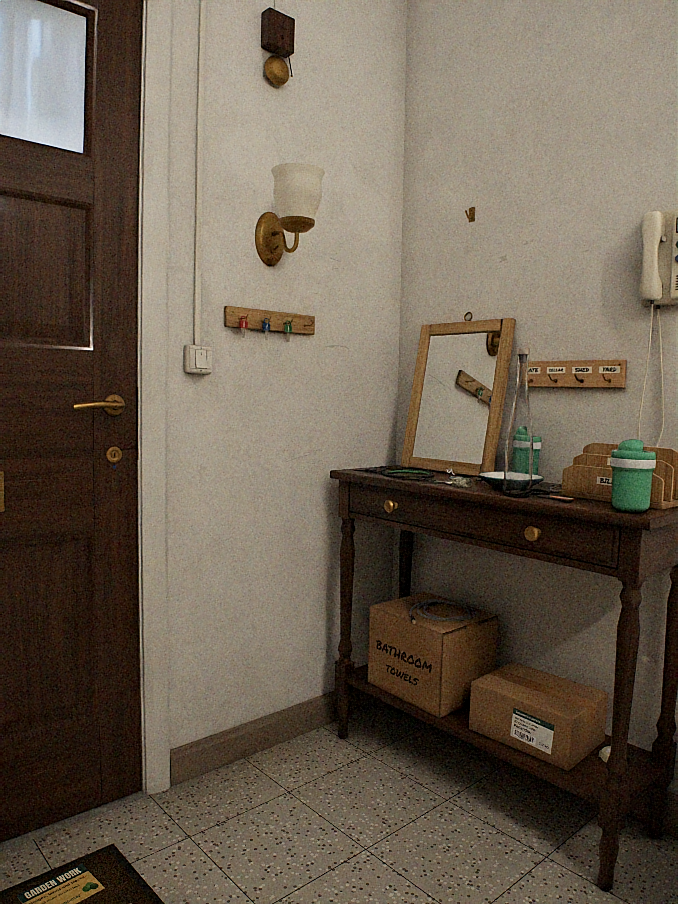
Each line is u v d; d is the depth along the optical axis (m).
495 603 1.960
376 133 2.075
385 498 1.820
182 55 1.616
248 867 1.440
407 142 2.149
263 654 1.934
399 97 2.130
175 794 1.706
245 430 1.833
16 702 1.477
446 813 1.653
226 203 1.736
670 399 1.554
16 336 1.429
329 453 2.046
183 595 1.741
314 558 2.038
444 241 2.051
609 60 1.622
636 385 1.616
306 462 1.987
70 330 1.502
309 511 2.010
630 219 1.607
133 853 1.471
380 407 2.179
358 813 1.648
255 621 1.905
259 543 1.894
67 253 1.480
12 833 1.481
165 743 1.716
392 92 2.108
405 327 2.190
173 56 1.601
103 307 1.542
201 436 1.742
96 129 1.494
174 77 1.608
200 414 1.735
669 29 1.505
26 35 1.391
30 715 1.500
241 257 1.781
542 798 1.719
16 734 1.486
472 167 1.958
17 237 1.406
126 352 1.589
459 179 1.997
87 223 1.508
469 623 1.796
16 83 1.388
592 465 1.538
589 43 1.659
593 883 1.398
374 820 1.621
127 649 1.647
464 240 1.993
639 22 1.558
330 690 2.126
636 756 1.551
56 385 1.484
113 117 1.517
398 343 2.213
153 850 1.484
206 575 1.784
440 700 1.735
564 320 1.756
